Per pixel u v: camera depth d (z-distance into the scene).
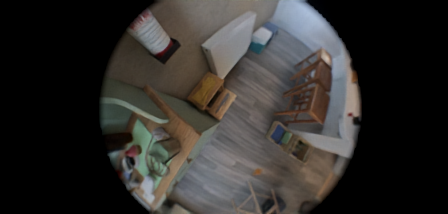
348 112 0.267
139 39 0.148
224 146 1.119
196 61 0.598
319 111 0.539
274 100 1.200
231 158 1.097
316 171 1.031
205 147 1.114
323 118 0.521
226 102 0.959
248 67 1.263
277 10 1.081
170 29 0.261
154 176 0.253
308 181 1.008
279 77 1.249
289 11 0.963
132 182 0.205
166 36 0.215
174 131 0.286
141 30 0.127
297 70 1.277
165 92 0.501
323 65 0.593
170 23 0.238
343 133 0.264
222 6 0.363
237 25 0.512
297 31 1.240
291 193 0.987
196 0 0.230
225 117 1.168
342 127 0.273
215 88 0.751
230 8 0.422
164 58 0.260
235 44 0.705
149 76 0.324
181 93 0.683
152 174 0.254
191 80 0.704
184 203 0.959
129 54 0.179
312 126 0.709
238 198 0.999
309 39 1.199
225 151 1.110
